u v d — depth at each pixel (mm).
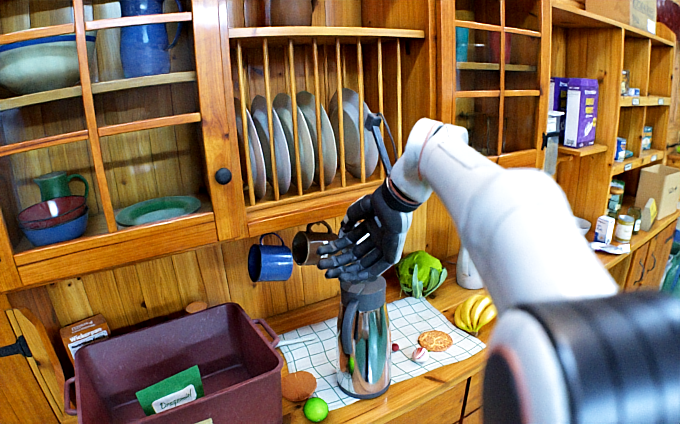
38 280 589
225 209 736
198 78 644
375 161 967
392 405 867
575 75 1625
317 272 1278
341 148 926
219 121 684
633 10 1439
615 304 153
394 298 1311
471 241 260
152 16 577
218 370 984
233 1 918
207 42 632
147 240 676
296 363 1022
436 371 966
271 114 820
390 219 592
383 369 872
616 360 126
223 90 671
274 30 721
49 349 790
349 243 756
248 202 919
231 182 727
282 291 1232
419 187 544
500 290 226
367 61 1127
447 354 1024
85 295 930
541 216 222
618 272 1697
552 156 1447
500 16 952
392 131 1098
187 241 715
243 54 913
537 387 135
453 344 1062
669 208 1829
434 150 436
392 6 972
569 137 1513
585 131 1509
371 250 737
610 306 150
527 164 1159
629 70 1570
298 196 905
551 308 155
